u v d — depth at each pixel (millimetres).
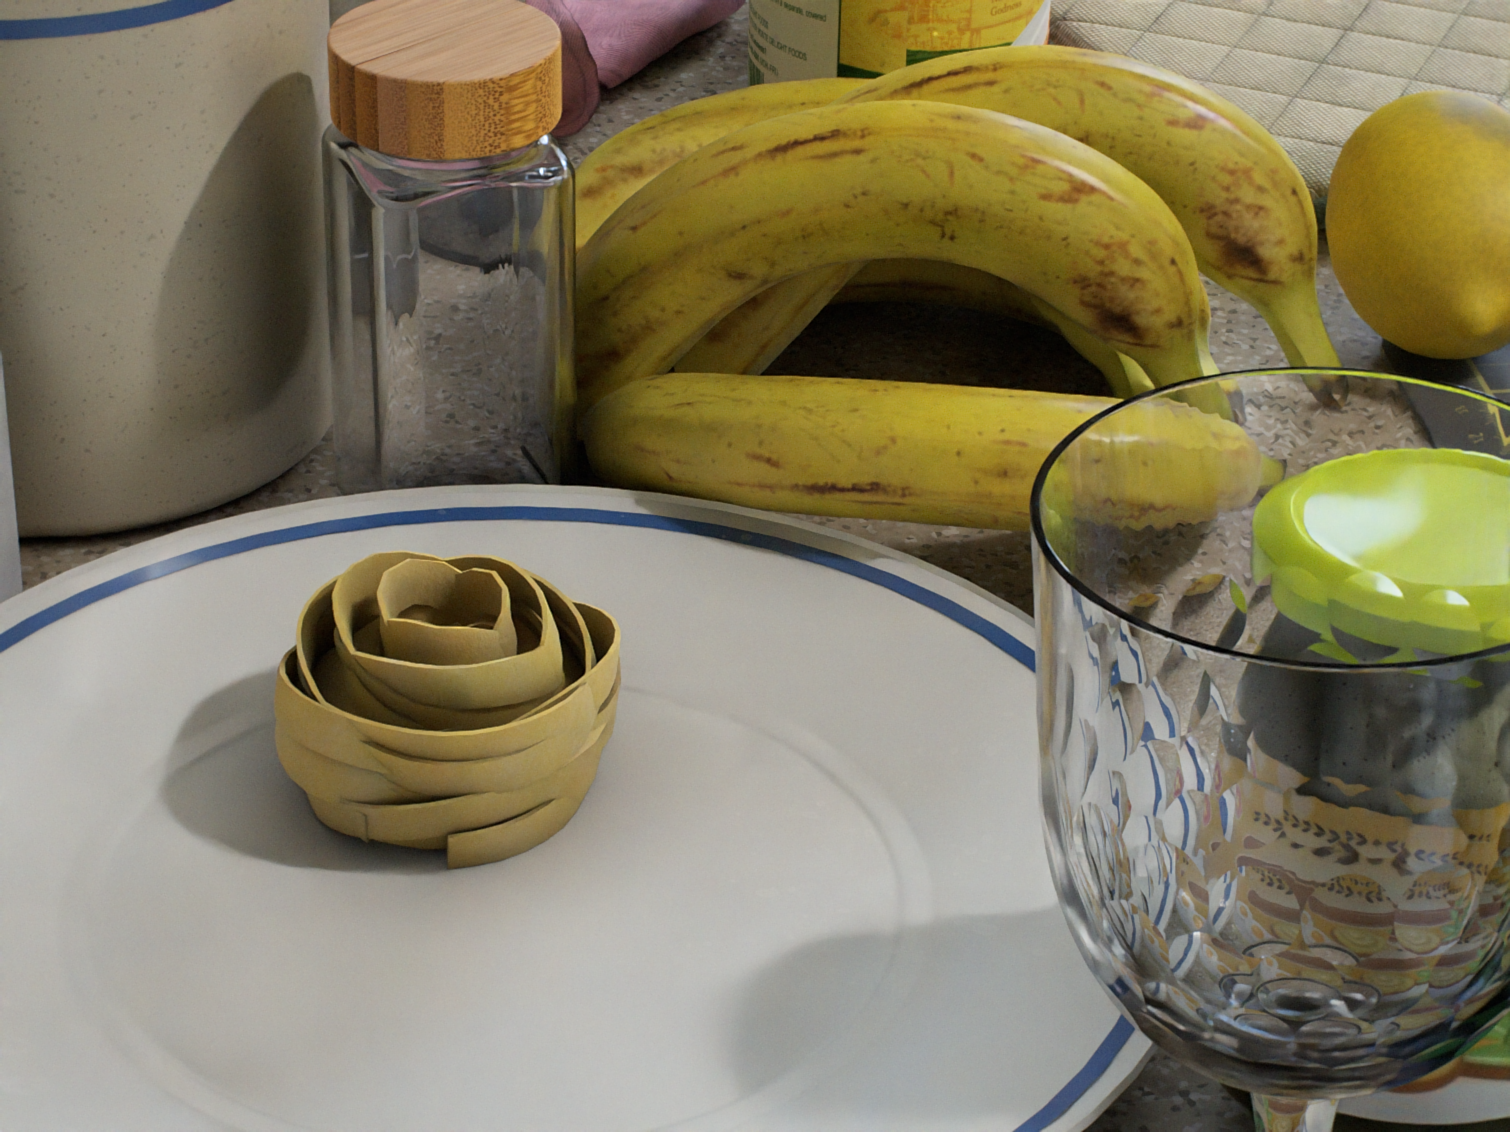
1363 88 984
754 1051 646
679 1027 651
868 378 869
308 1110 631
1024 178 793
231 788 711
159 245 769
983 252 801
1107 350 838
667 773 718
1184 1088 651
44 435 782
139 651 739
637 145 852
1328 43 1009
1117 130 824
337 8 850
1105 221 797
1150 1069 655
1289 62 998
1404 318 854
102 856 691
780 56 946
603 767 719
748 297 818
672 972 665
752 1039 649
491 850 689
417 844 691
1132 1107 646
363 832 688
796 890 686
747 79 1013
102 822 699
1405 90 984
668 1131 627
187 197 768
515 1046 646
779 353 852
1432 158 850
